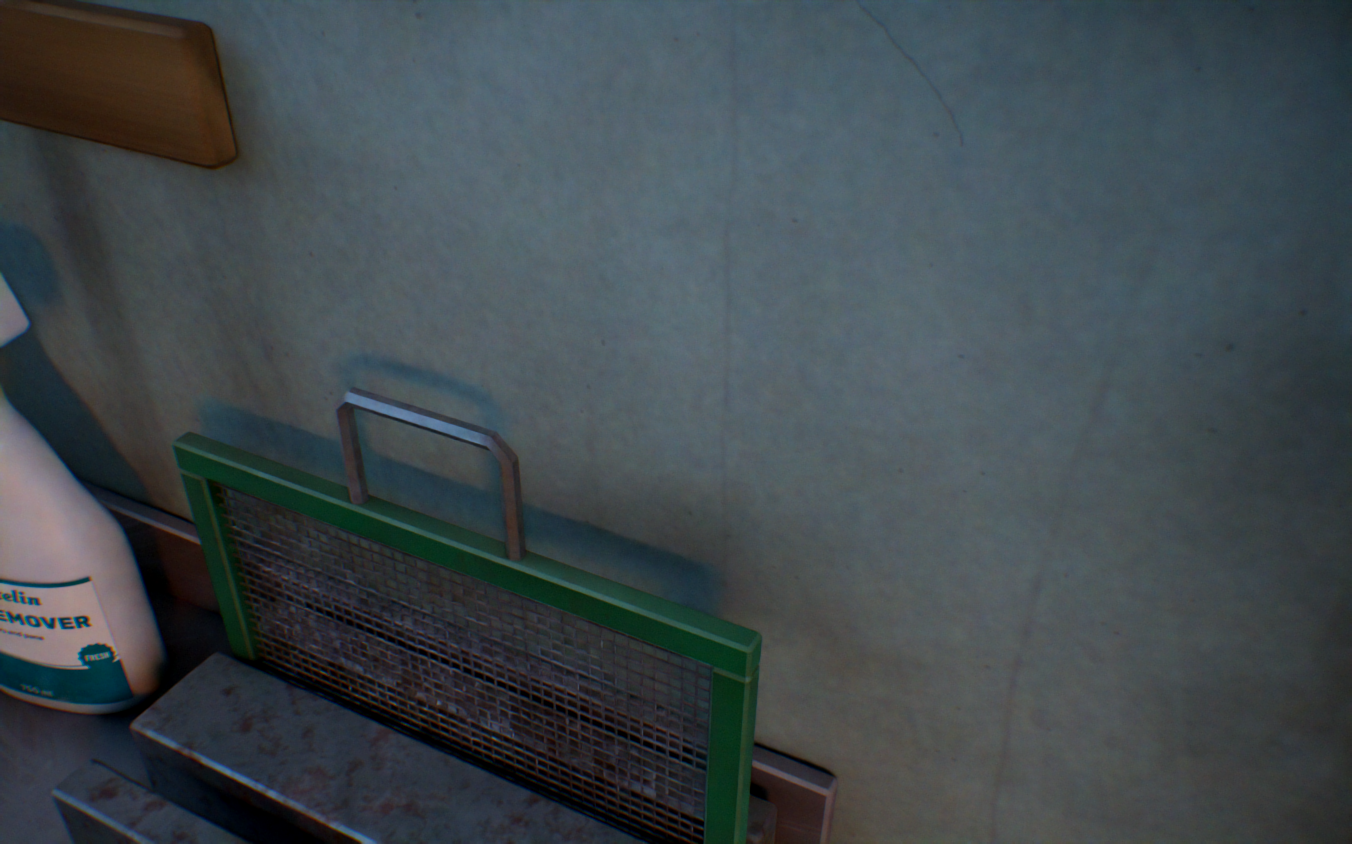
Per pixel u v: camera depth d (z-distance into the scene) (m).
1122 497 0.391
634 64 0.393
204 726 0.552
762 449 0.453
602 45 0.395
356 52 0.446
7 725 0.623
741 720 0.438
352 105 0.461
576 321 0.464
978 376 0.393
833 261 0.396
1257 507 0.370
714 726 0.448
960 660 0.461
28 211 0.600
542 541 0.544
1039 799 0.480
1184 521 0.385
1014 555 0.423
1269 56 0.305
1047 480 0.401
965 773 0.492
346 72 0.453
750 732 0.449
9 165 0.588
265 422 0.598
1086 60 0.326
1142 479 0.384
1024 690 0.454
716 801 0.472
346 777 0.528
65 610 0.580
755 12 0.364
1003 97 0.342
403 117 0.452
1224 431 0.362
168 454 0.658
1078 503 0.400
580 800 0.530
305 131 0.480
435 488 0.561
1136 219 0.342
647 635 0.439
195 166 0.522
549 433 0.504
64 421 0.693
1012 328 0.378
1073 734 0.454
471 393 0.514
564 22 0.397
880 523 0.445
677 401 0.461
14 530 0.561
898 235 0.380
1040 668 0.445
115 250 0.583
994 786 0.488
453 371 0.513
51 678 0.611
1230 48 0.308
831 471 0.443
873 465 0.432
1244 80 0.310
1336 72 0.299
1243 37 0.305
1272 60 0.305
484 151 0.442
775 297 0.414
